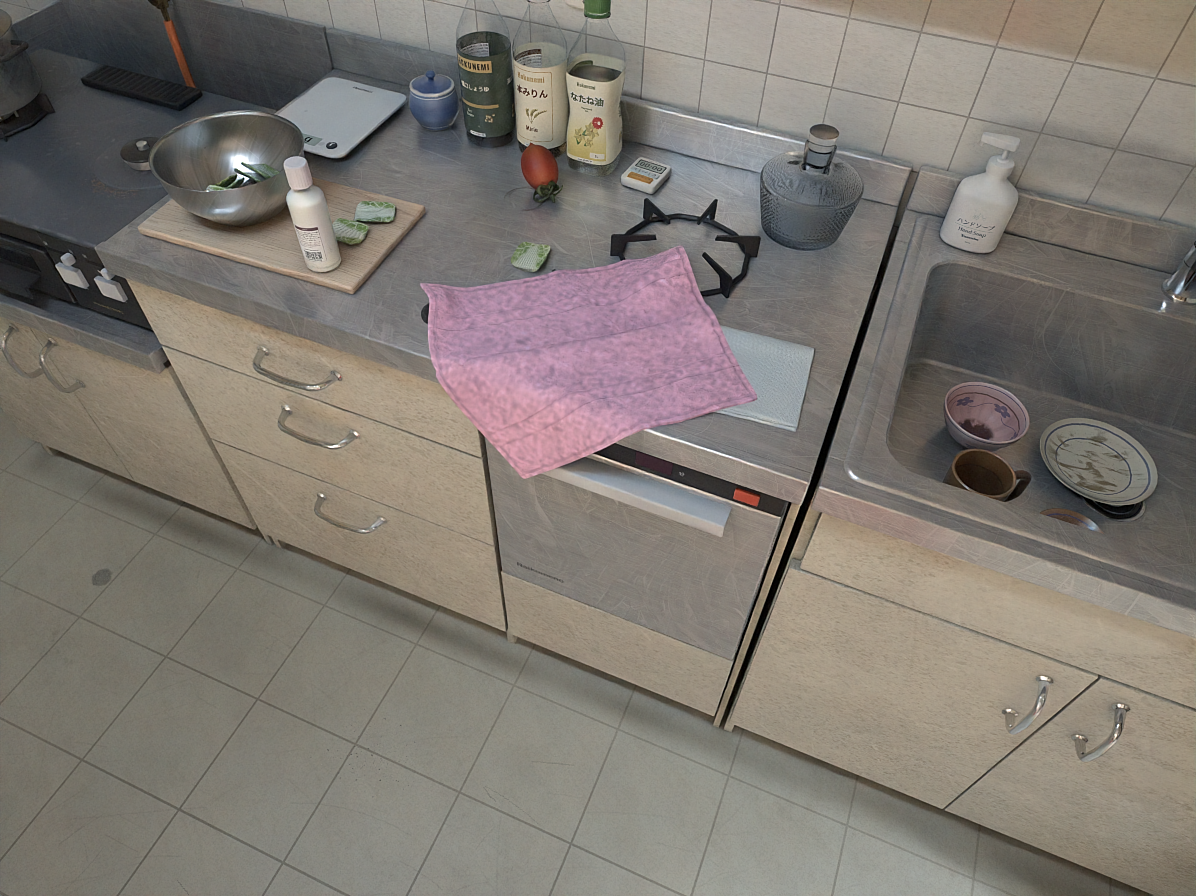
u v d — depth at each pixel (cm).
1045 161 118.8
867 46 117.0
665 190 131.2
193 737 159.0
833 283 117.6
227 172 125.9
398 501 142.2
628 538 121.7
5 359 164.8
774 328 111.3
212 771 155.1
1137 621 92.7
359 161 134.2
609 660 155.3
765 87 126.9
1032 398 129.8
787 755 159.7
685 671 146.0
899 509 92.3
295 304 111.5
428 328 106.8
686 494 107.6
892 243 135.5
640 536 120.0
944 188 124.6
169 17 156.2
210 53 163.6
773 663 131.6
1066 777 121.8
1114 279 119.4
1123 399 126.0
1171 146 111.1
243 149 126.1
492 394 104.4
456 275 116.6
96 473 198.3
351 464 139.2
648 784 155.6
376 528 148.5
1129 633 94.6
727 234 124.3
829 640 120.2
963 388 123.6
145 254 117.9
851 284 117.6
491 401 105.2
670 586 126.9
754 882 145.4
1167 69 105.1
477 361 103.3
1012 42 109.6
